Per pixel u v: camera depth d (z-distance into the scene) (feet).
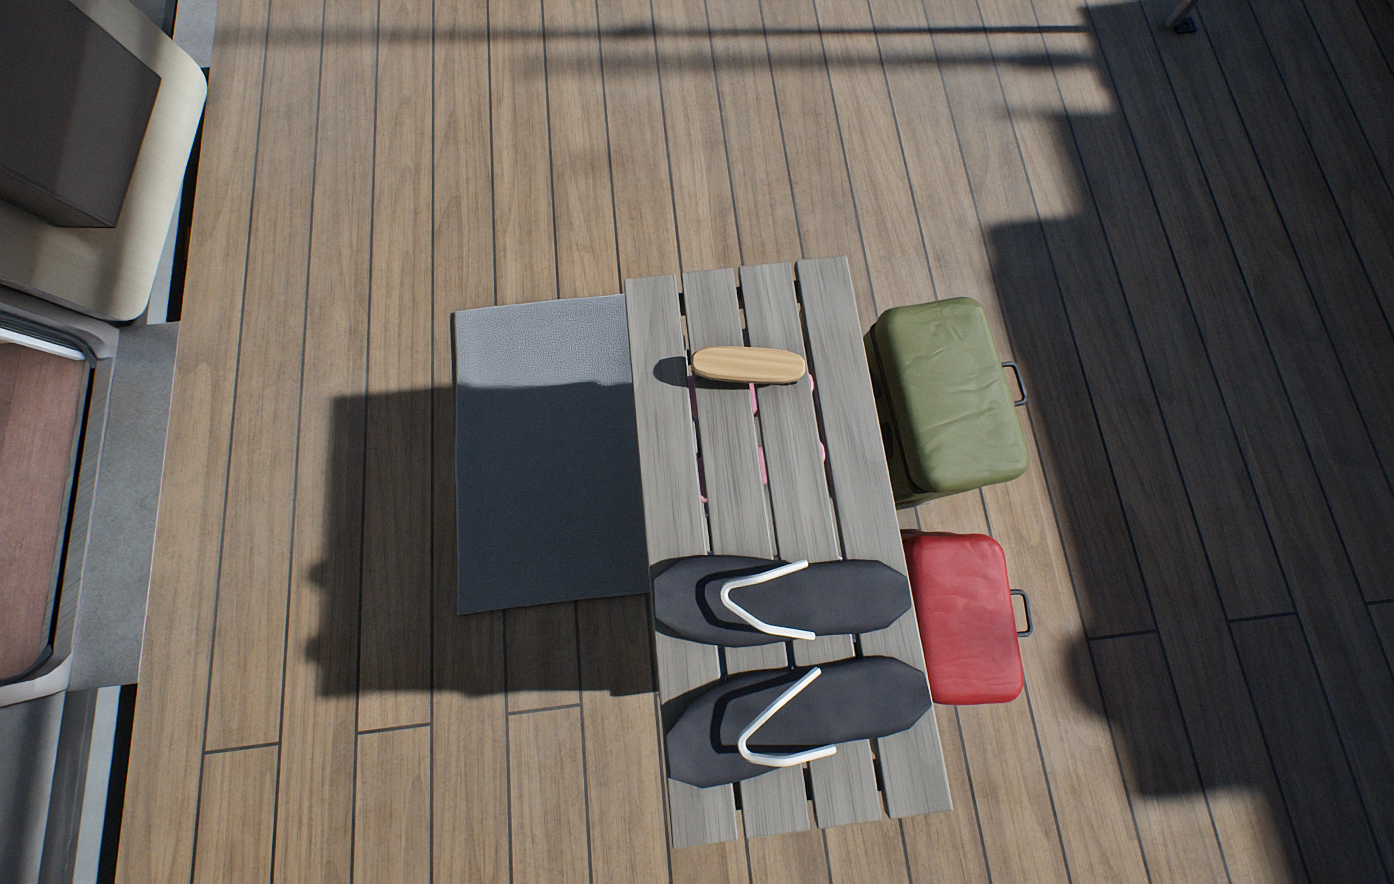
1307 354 4.001
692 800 1.777
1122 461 3.817
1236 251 4.194
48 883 3.282
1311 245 4.206
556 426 3.855
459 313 4.039
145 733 3.418
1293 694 3.471
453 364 3.982
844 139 4.427
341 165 4.370
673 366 2.121
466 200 4.296
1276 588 3.620
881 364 2.640
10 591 3.614
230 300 4.098
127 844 3.278
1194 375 3.963
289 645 3.537
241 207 4.282
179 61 4.255
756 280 2.206
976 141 4.423
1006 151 4.401
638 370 2.117
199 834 3.290
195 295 4.108
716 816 1.766
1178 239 4.218
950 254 4.188
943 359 2.462
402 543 3.687
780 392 2.097
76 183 3.278
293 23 4.697
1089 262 4.173
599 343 3.999
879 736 1.783
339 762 3.380
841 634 1.894
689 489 2.010
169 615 3.580
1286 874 3.243
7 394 3.928
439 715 3.442
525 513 3.714
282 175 4.349
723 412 2.078
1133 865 3.254
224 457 3.822
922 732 1.823
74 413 3.896
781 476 2.022
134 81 3.588
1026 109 4.495
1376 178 4.344
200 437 3.855
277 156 4.389
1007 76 4.571
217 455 3.826
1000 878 3.238
